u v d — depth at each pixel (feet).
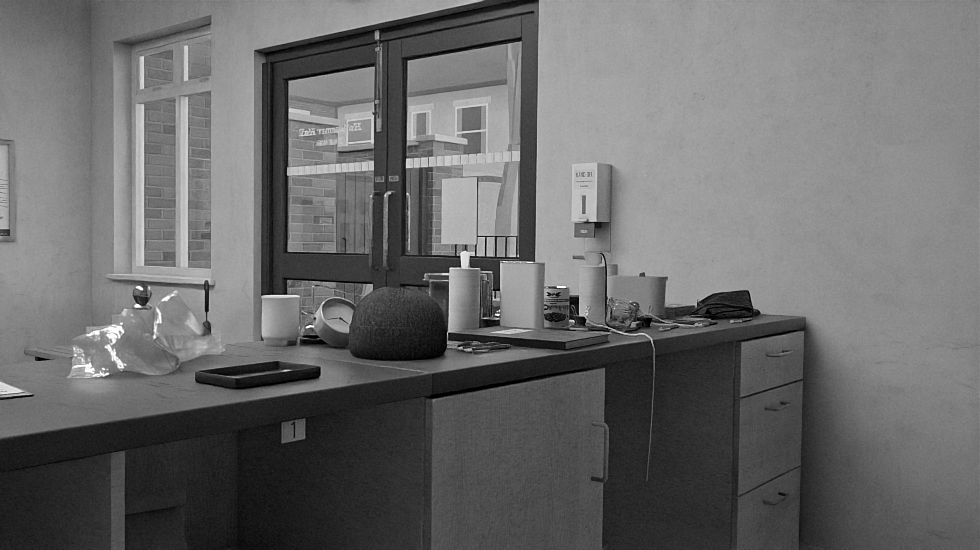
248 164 15.847
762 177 9.845
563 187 11.541
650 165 10.728
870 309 9.143
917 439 8.881
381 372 5.000
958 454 8.648
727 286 10.131
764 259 9.848
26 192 18.454
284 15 15.120
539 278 7.363
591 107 11.245
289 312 6.199
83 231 19.401
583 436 6.197
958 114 8.591
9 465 3.268
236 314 16.163
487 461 5.388
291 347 6.136
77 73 19.192
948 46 8.635
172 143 20.792
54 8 18.775
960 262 8.604
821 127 9.424
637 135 10.833
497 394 5.442
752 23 9.884
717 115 10.168
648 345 6.895
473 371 5.286
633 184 10.881
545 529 5.879
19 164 18.329
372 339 5.506
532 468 5.746
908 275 8.905
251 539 6.085
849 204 9.256
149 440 3.694
